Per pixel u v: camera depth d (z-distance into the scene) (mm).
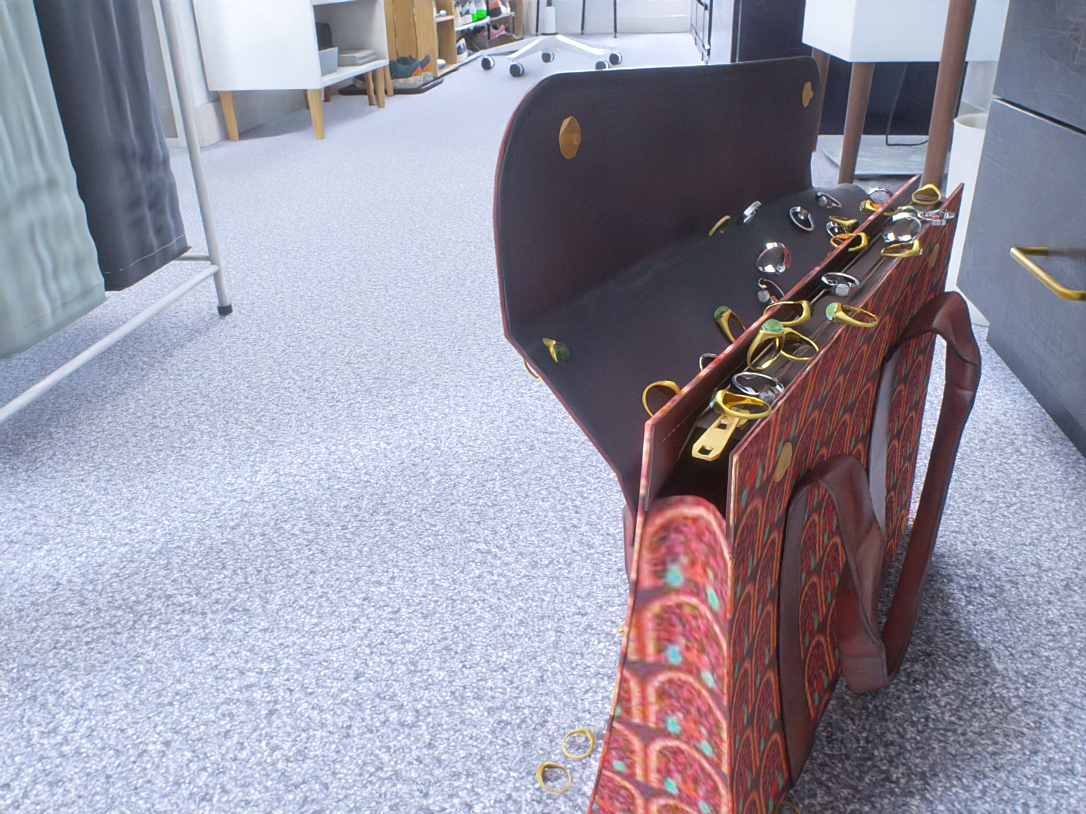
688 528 349
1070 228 786
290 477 855
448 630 651
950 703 571
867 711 568
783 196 643
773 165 610
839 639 431
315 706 585
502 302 345
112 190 1019
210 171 2237
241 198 1947
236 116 2759
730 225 551
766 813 482
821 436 477
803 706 529
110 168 1015
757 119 555
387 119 2944
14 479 865
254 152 2462
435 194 1924
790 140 632
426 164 2229
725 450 423
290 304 1306
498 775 531
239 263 1502
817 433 460
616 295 417
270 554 742
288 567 725
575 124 367
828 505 555
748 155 557
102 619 670
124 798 521
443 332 1187
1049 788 509
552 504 800
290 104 3165
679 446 348
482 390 1021
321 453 896
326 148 2481
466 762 541
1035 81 866
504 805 512
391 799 517
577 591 688
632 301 422
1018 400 961
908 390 679
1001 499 786
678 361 411
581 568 714
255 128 2860
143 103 1073
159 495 831
